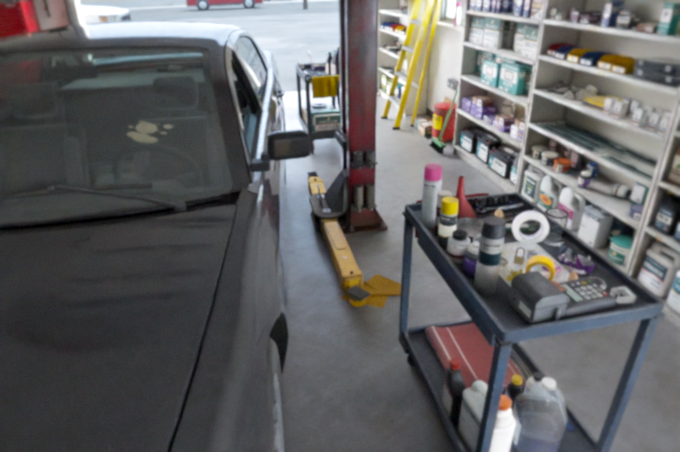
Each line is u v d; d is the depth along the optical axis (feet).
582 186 9.965
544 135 11.750
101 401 3.178
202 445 3.064
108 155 10.926
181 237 4.897
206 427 3.170
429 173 5.555
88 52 7.144
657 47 8.731
